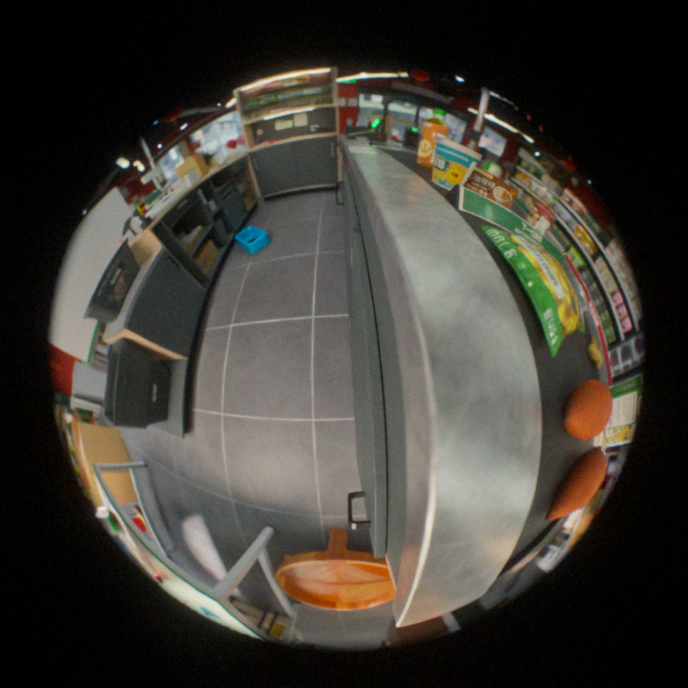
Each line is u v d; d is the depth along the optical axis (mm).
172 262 618
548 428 71
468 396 74
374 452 200
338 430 865
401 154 318
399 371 151
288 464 801
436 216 124
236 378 947
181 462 733
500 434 66
